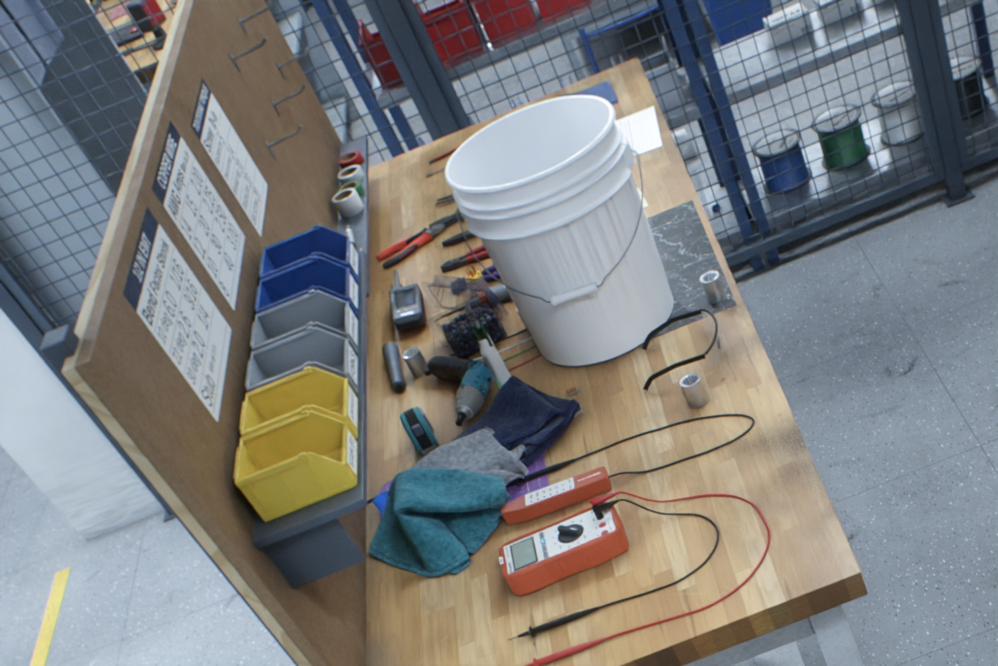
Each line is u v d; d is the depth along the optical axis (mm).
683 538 1997
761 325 4061
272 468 1743
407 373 2599
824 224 4171
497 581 2063
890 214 4277
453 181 2276
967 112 4049
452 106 3708
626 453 2193
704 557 1953
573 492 2124
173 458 1631
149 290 1754
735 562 1924
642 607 1918
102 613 4067
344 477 1777
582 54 6042
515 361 2506
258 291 2142
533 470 2235
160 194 1925
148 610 4003
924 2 3791
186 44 2320
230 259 2113
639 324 2384
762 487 2024
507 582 2004
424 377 2568
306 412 1815
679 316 2361
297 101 2950
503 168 2400
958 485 3292
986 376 3555
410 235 3032
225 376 1902
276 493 1771
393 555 2182
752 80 3920
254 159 2455
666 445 2174
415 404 2509
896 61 5018
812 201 4175
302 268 2163
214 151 2243
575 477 2141
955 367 3623
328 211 2847
